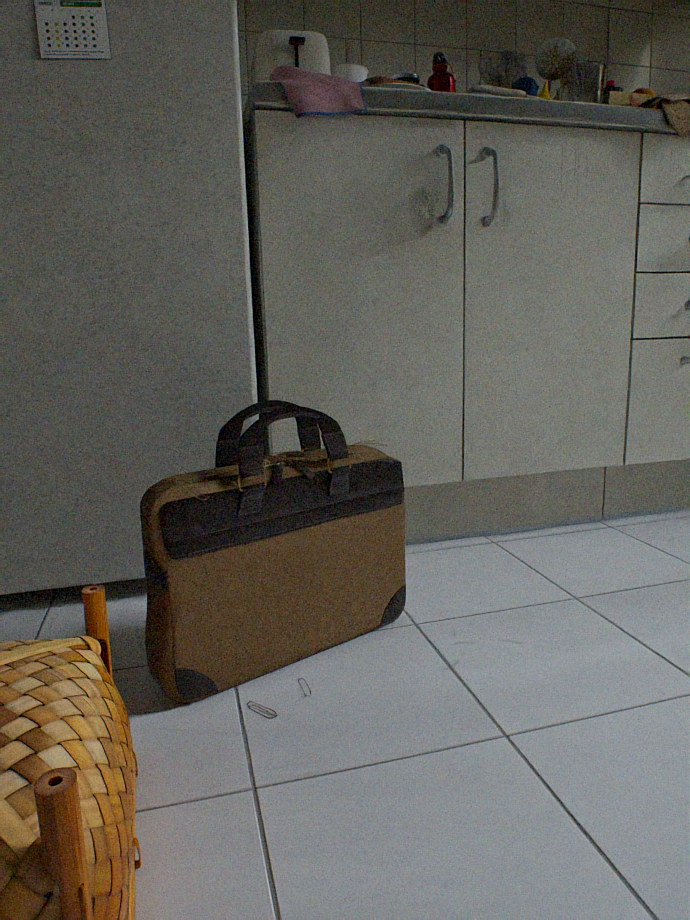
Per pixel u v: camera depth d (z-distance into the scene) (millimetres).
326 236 1169
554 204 1271
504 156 1225
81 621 1088
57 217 1008
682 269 1378
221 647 847
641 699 820
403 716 805
